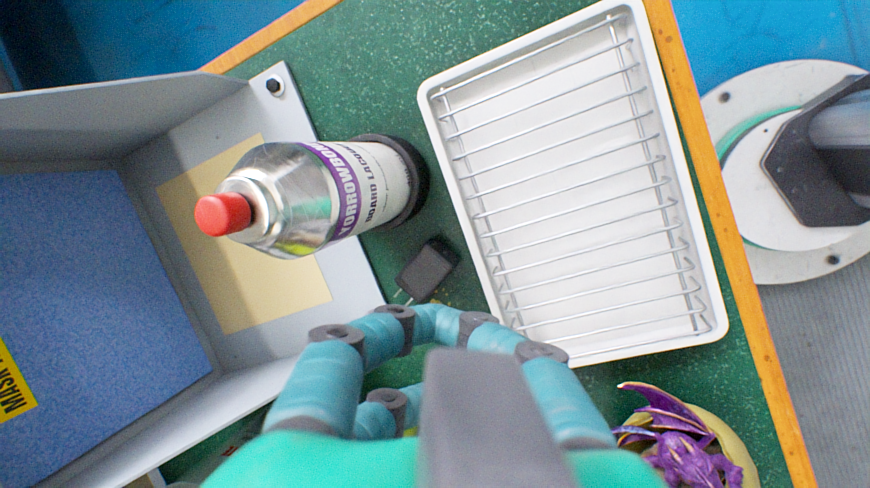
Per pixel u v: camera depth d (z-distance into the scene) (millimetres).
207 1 1222
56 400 324
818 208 802
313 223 215
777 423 327
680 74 291
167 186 426
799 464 329
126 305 390
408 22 332
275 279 416
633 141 281
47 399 319
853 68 826
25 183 350
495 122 329
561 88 311
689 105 294
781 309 998
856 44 855
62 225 364
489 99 300
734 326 318
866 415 1002
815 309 980
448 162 334
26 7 1402
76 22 1363
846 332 973
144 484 542
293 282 411
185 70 1295
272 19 1181
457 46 326
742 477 263
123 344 378
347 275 394
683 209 303
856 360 981
